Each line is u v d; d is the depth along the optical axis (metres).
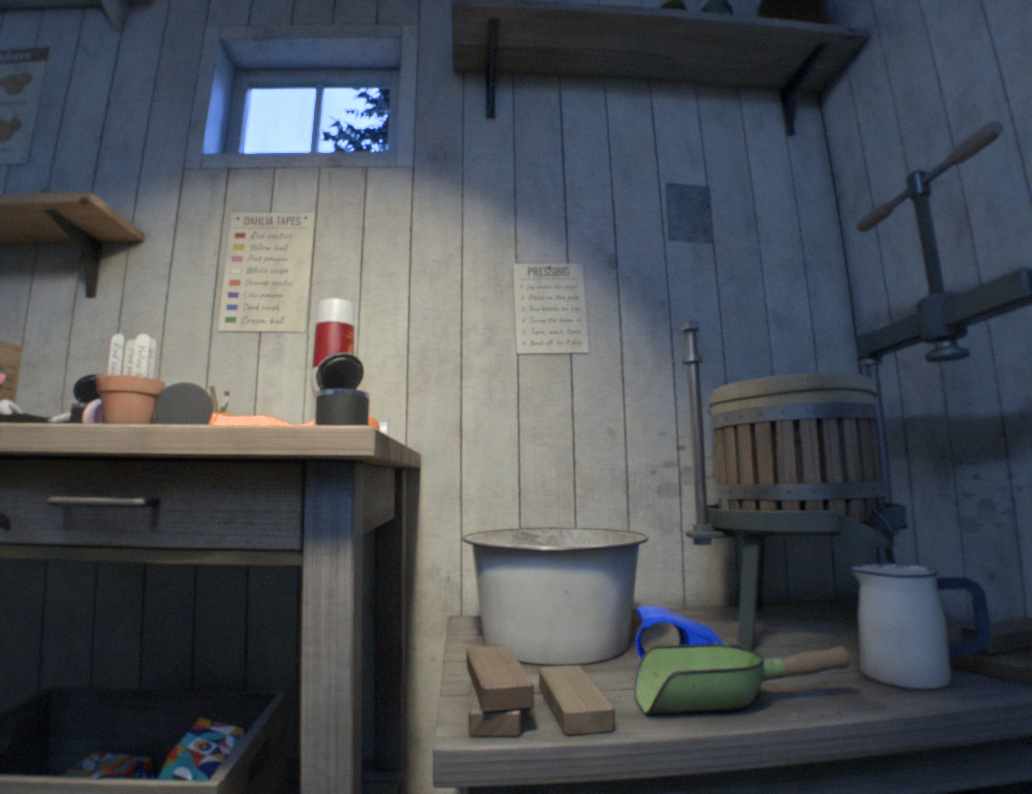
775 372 1.276
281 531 0.604
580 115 1.362
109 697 0.905
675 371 1.262
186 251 1.249
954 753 0.623
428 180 1.309
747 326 1.291
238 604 1.127
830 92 1.368
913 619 0.665
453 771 0.553
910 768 0.618
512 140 1.339
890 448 1.186
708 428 1.244
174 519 0.599
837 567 1.207
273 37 1.356
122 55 1.329
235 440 0.569
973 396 0.971
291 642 1.120
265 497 0.609
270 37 1.356
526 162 1.331
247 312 1.229
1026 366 0.865
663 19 1.183
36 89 1.299
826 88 1.383
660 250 1.311
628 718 0.622
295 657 1.116
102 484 0.601
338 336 1.005
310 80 1.466
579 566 0.816
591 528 1.098
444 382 1.230
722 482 0.994
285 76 1.464
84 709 0.898
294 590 1.139
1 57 1.310
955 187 1.000
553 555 0.816
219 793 0.637
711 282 1.304
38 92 1.297
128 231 1.187
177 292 1.232
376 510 0.867
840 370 1.287
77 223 1.136
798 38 1.220
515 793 0.580
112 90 1.310
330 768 0.556
